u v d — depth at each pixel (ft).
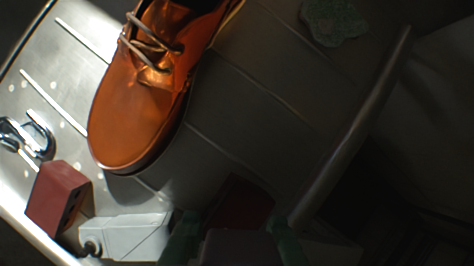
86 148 0.885
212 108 0.944
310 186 0.946
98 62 0.884
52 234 0.706
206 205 0.946
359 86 1.020
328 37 0.903
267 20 0.964
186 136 0.933
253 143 0.965
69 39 0.863
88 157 0.886
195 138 0.938
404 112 1.936
